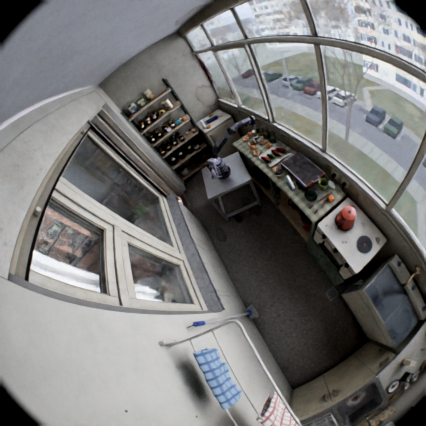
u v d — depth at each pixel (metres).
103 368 0.264
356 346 1.071
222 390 0.391
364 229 1.021
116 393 0.223
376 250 0.903
